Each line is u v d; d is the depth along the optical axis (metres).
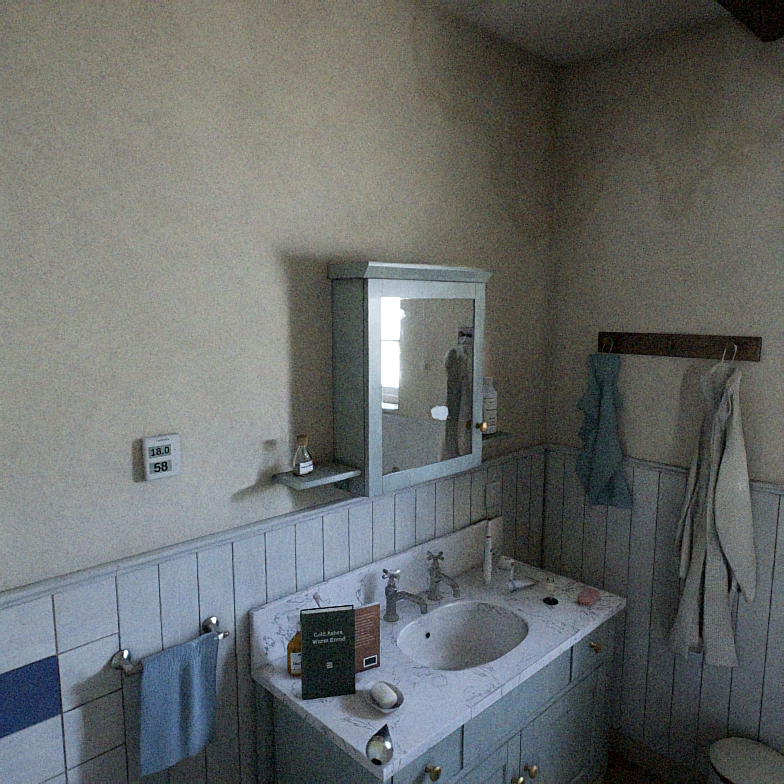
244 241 1.541
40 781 1.317
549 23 2.052
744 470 1.975
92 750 1.389
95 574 1.338
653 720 2.376
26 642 1.272
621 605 2.035
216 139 1.464
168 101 1.377
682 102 2.107
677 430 2.222
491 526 2.337
